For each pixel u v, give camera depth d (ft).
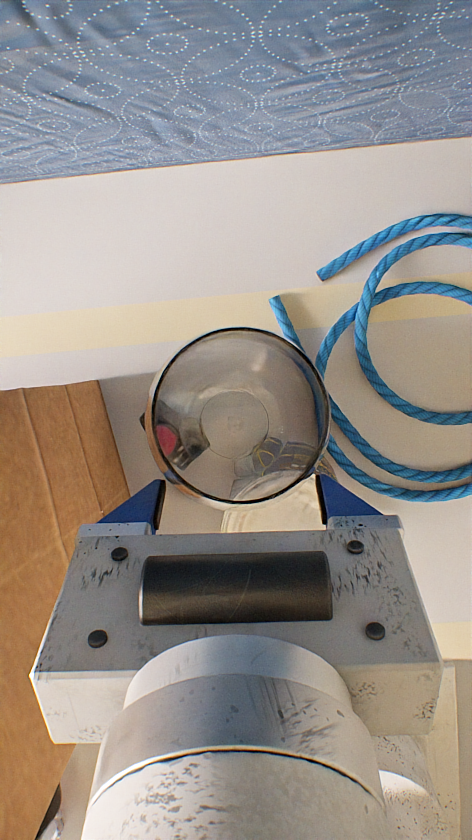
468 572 1.608
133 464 1.600
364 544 0.725
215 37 0.889
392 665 0.576
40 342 1.566
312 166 1.490
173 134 1.284
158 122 1.208
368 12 0.854
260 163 1.493
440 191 1.488
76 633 0.622
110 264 1.536
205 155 1.447
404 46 0.969
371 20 0.878
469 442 1.564
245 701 0.471
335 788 0.434
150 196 1.512
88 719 0.611
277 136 1.356
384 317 1.530
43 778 0.845
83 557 0.723
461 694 1.653
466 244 1.478
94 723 0.614
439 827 1.404
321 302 1.531
